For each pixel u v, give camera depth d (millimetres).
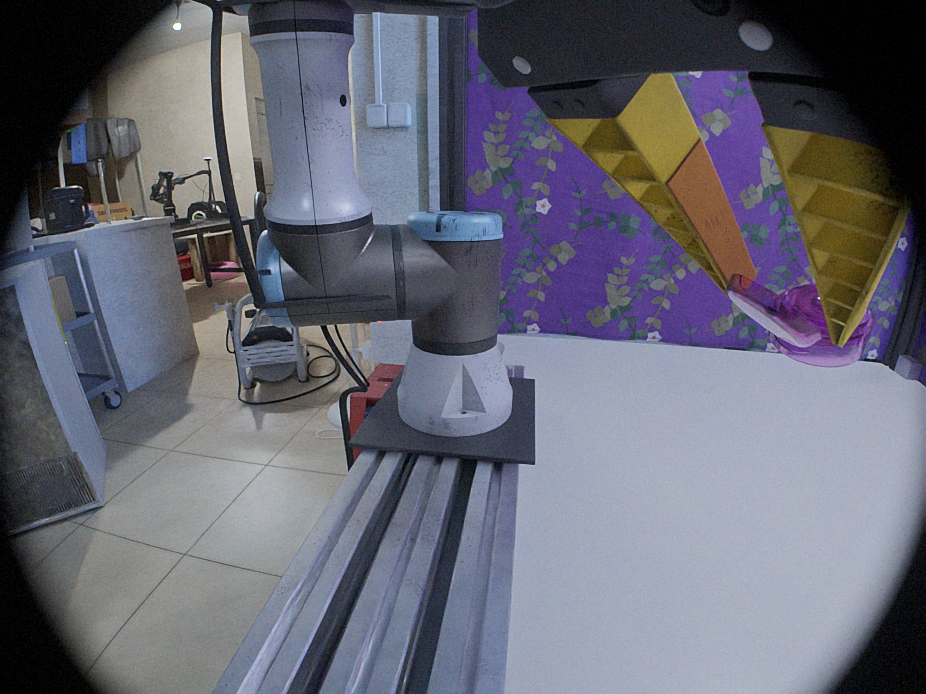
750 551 335
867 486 402
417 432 421
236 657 215
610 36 76
